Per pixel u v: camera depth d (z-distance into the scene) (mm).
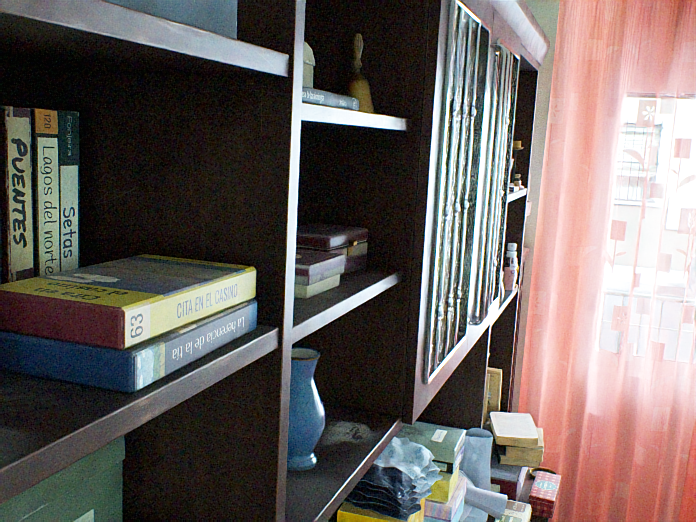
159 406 525
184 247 730
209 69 625
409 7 1085
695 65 2674
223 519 758
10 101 700
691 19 2671
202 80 699
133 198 743
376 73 1115
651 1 2634
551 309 2946
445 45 1123
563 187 2862
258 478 738
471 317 1601
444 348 1369
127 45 475
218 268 661
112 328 500
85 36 438
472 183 1476
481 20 1327
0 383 516
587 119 2772
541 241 3001
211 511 762
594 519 2998
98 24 424
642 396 2919
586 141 2787
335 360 1202
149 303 525
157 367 531
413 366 1161
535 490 2367
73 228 641
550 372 2961
